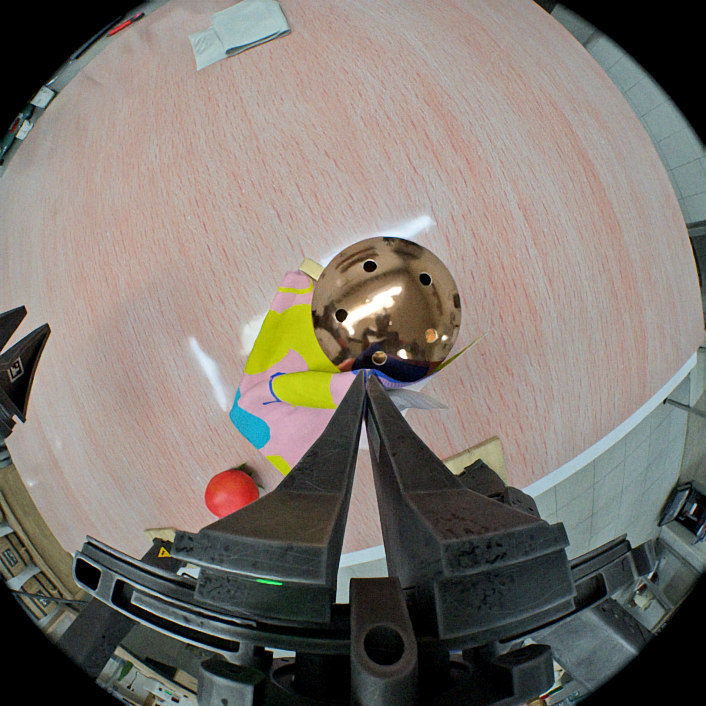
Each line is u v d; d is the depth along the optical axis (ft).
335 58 0.668
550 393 0.845
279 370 0.862
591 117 0.620
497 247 0.779
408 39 0.627
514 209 0.752
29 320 0.912
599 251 0.746
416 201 0.771
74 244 0.830
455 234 0.781
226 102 0.717
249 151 0.758
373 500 0.936
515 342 0.824
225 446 0.929
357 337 0.392
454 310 0.399
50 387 0.965
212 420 0.916
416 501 0.165
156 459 0.965
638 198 0.673
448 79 0.666
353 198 0.779
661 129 1.502
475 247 0.784
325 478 0.192
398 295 0.373
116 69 0.623
